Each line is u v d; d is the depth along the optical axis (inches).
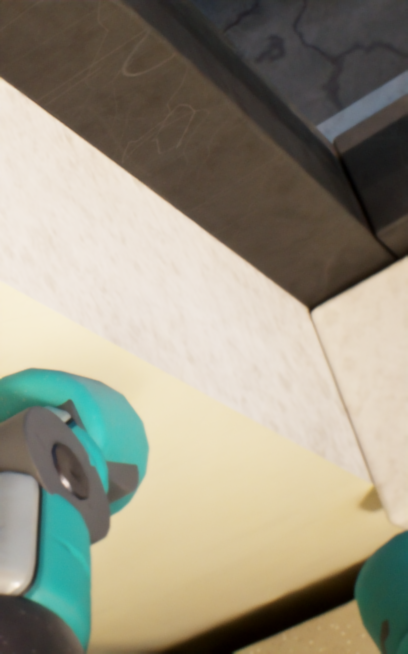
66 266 15.47
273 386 19.57
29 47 16.55
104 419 8.15
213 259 20.44
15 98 17.06
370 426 21.72
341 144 23.29
